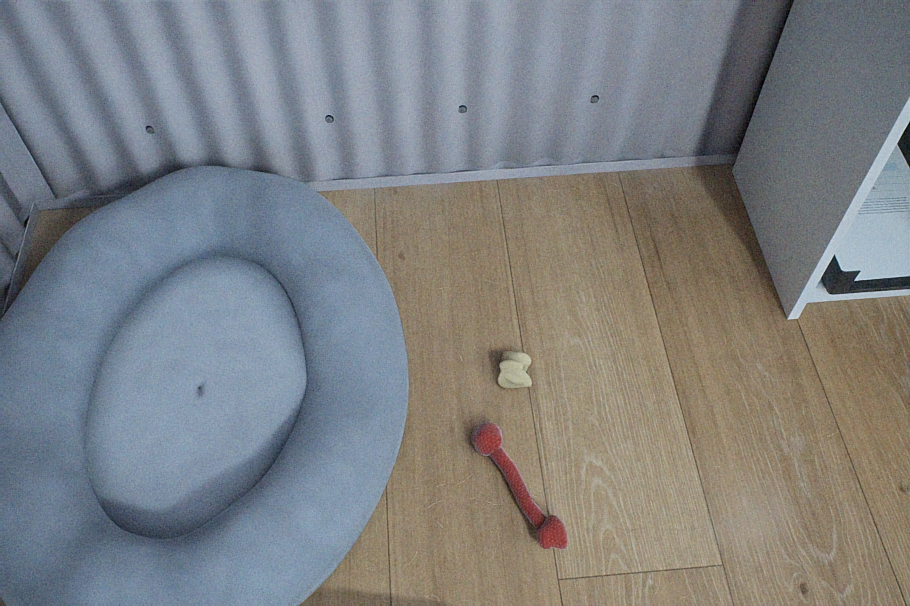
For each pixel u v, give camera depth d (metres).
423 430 1.288
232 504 1.093
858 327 1.389
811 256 1.297
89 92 1.369
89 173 1.498
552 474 1.245
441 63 1.363
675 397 1.317
